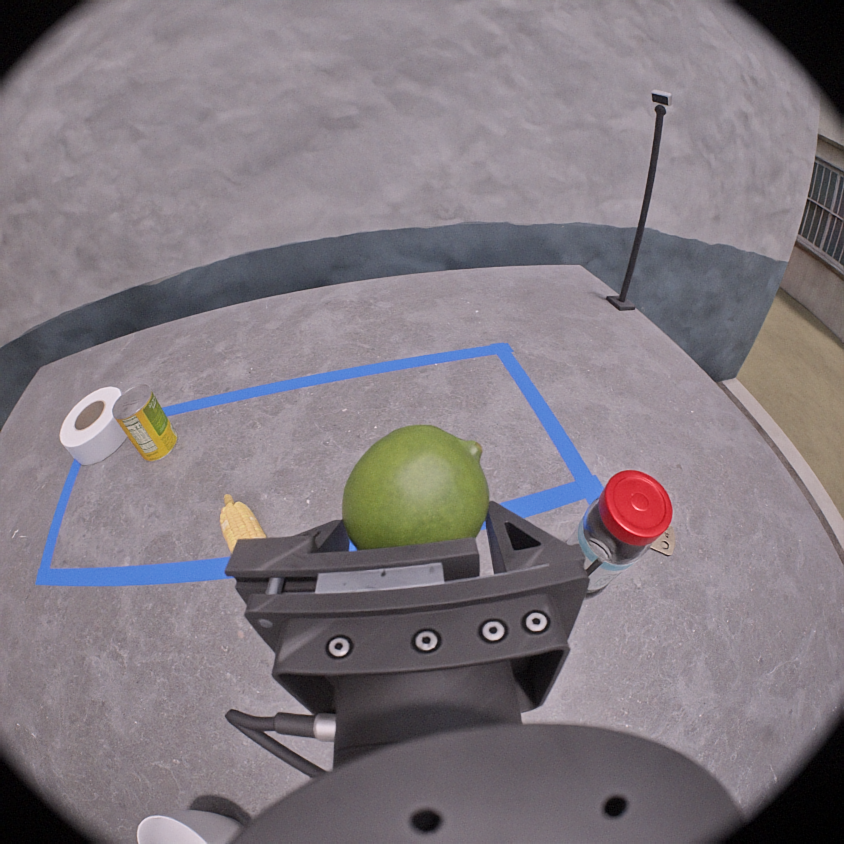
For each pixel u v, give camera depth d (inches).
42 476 18.75
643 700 10.10
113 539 15.92
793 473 50.96
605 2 16.77
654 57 21.50
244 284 35.13
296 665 3.25
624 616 13.01
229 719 3.54
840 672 6.09
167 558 15.49
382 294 33.54
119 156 21.18
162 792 7.07
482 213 35.59
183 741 9.21
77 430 19.21
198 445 20.92
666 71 22.71
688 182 34.68
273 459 20.09
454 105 26.58
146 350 29.50
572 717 10.27
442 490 5.37
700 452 19.10
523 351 26.62
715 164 32.33
